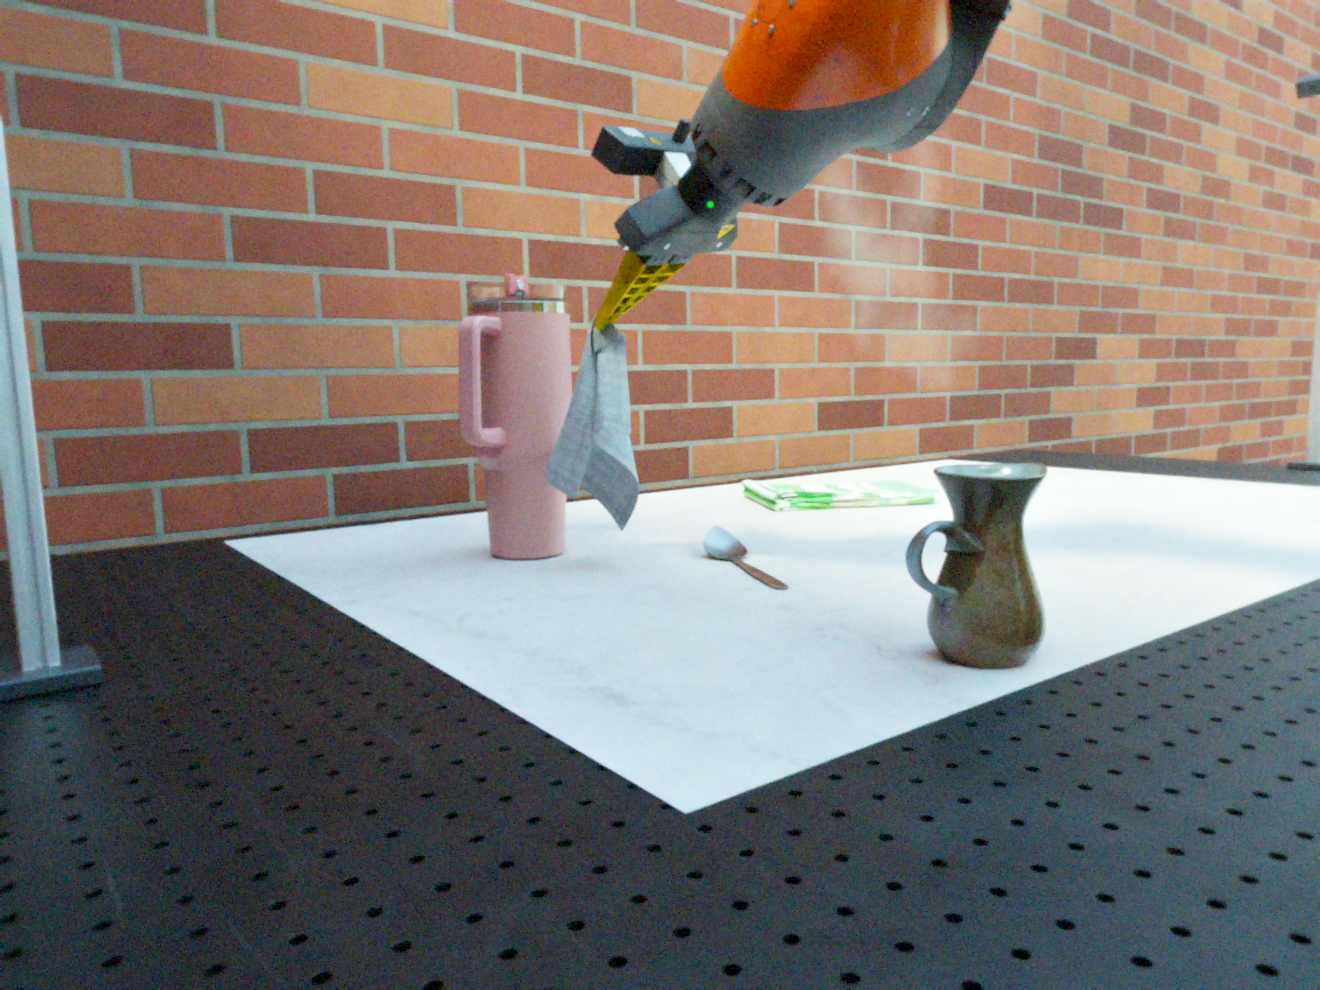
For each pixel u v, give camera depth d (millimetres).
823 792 407
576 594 780
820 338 1842
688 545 992
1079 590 761
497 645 636
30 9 1041
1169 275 2667
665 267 789
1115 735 464
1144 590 757
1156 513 1146
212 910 325
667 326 1614
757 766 433
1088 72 2320
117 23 1091
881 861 349
